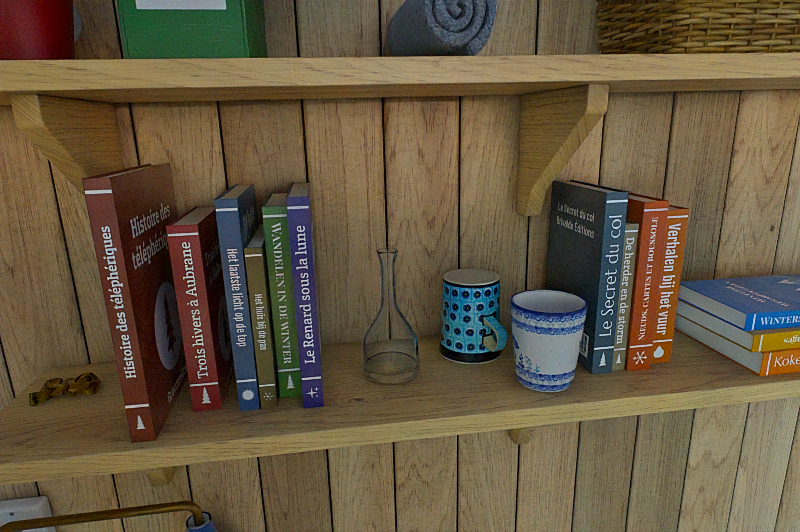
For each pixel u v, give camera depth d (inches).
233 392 23.03
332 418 20.77
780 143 28.76
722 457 34.14
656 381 22.98
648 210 21.99
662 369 24.05
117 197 17.47
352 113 25.00
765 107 28.06
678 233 23.02
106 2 22.30
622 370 24.06
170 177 23.84
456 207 27.01
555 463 32.26
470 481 31.71
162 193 22.47
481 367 24.73
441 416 20.70
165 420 20.90
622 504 33.94
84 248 24.82
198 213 22.70
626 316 23.39
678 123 27.56
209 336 20.78
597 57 17.73
